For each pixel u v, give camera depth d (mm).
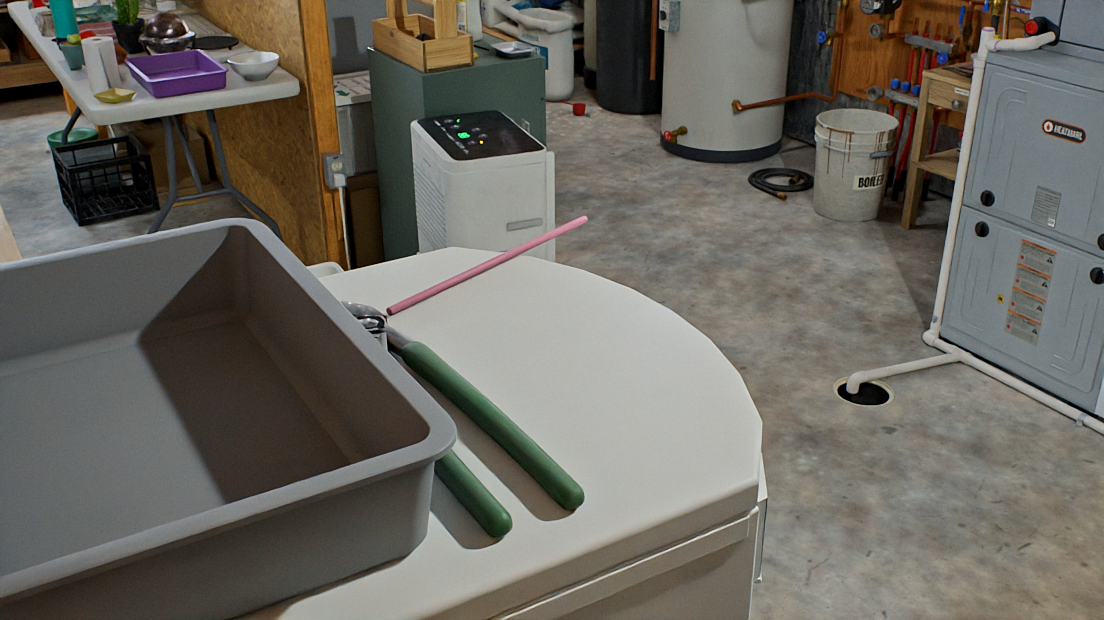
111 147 4635
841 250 3958
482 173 2773
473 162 2751
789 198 4431
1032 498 2626
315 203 3522
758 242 4031
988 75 2950
